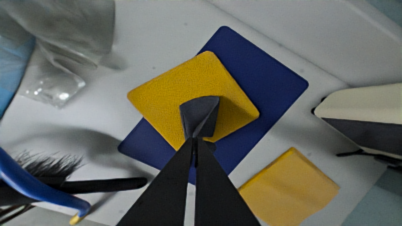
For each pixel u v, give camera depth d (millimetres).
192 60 210
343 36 171
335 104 207
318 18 163
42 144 215
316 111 233
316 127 264
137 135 227
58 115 212
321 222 299
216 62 214
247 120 234
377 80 216
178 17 211
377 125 161
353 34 163
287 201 268
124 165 234
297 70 244
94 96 214
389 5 136
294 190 263
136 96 209
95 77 210
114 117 221
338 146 276
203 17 215
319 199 276
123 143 227
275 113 249
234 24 221
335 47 191
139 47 211
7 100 199
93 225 1176
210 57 212
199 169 68
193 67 212
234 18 220
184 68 211
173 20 211
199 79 215
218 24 219
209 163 74
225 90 222
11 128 208
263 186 252
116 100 218
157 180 58
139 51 212
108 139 225
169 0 206
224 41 221
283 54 237
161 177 60
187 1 209
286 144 262
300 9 162
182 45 217
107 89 214
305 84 247
